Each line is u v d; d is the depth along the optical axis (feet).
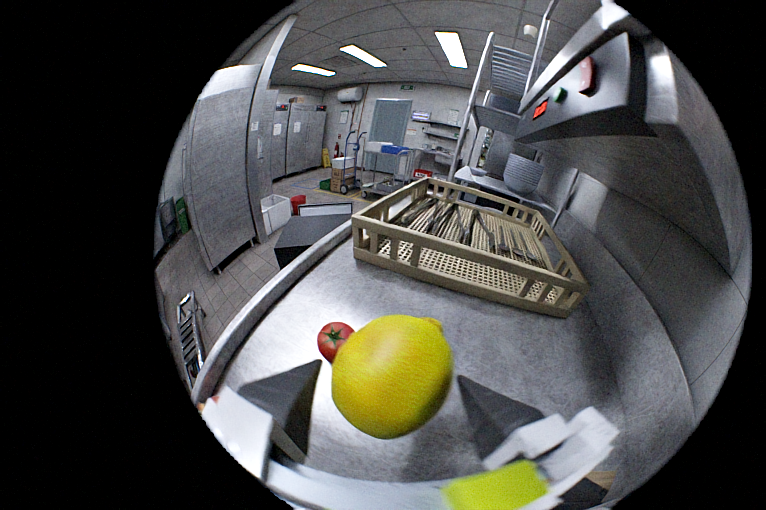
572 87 0.363
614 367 0.812
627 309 0.916
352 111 12.151
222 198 2.195
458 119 12.120
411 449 0.407
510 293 1.158
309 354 0.590
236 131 1.703
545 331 1.061
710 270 0.269
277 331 0.590
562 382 0.749
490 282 1.312
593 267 1.481
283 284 0.763
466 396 0.286
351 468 0.256
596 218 1.727
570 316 1.227
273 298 0.685
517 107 2.040
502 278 1.366
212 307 1.737
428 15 2.311
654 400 0.331
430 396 0.253
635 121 0.175
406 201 2.351
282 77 4.520
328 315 0.795
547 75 0.565
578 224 1.916
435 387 0.265
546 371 0.808
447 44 4.397
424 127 12.766
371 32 3.071
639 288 0.859
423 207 2.076
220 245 2.474
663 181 0.313
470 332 0.959
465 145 13.183
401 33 3.518
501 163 4.975
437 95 11.184
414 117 12.222
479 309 1.118
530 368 0.818
